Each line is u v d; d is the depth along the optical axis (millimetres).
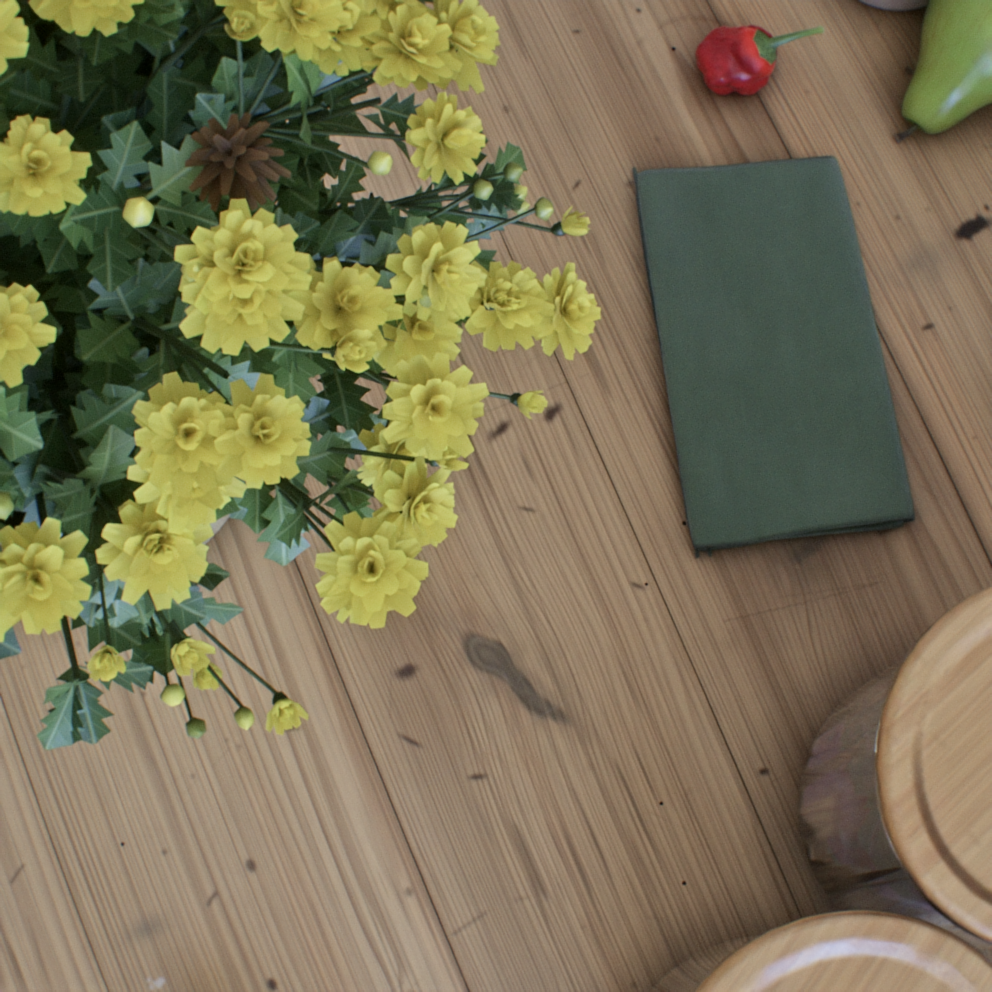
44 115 484
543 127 823
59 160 380
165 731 731
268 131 452
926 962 557
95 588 456
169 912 709
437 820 726
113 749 727
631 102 830
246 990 701
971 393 795
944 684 586
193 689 737
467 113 452
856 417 778
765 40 809
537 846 725
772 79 838
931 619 763
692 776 737
